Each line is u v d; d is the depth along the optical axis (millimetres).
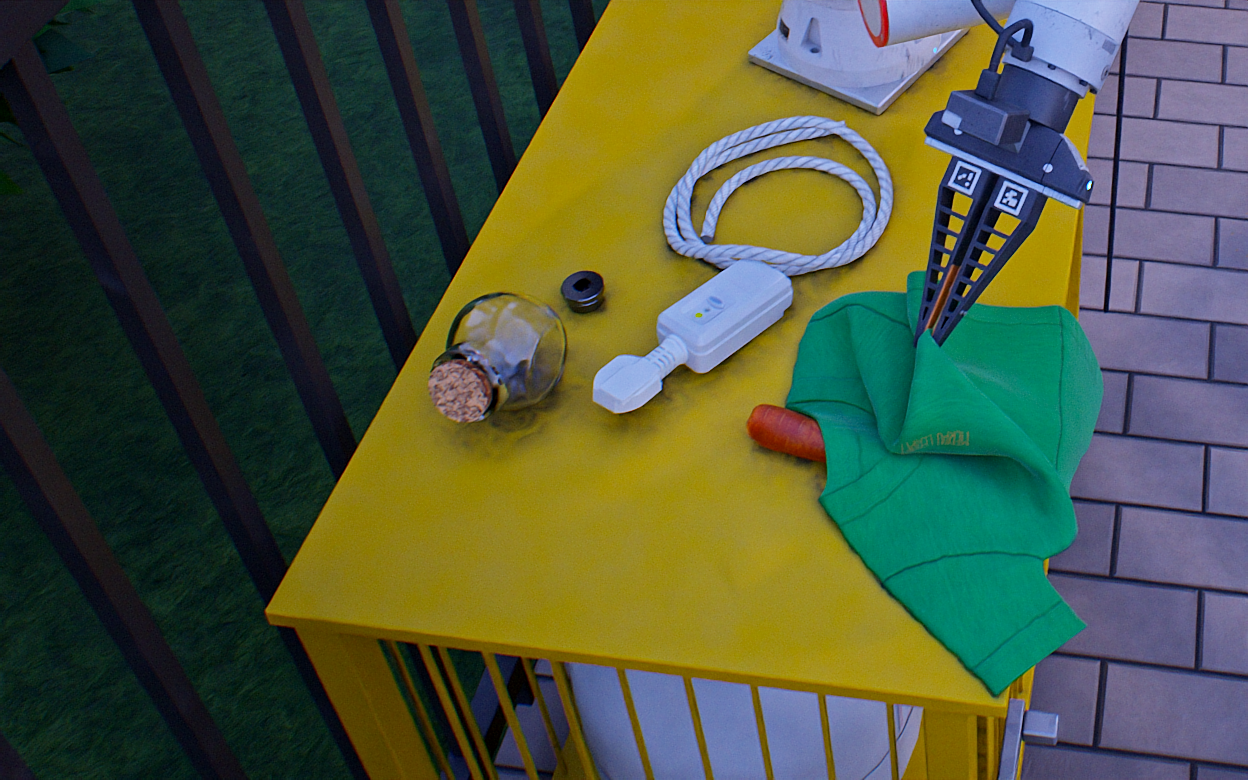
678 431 1088
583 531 1024
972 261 1056
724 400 1110
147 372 930
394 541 1016
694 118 1349
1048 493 1025
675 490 1049
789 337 1156
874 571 999
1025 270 1213
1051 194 1056
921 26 1131
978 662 949
